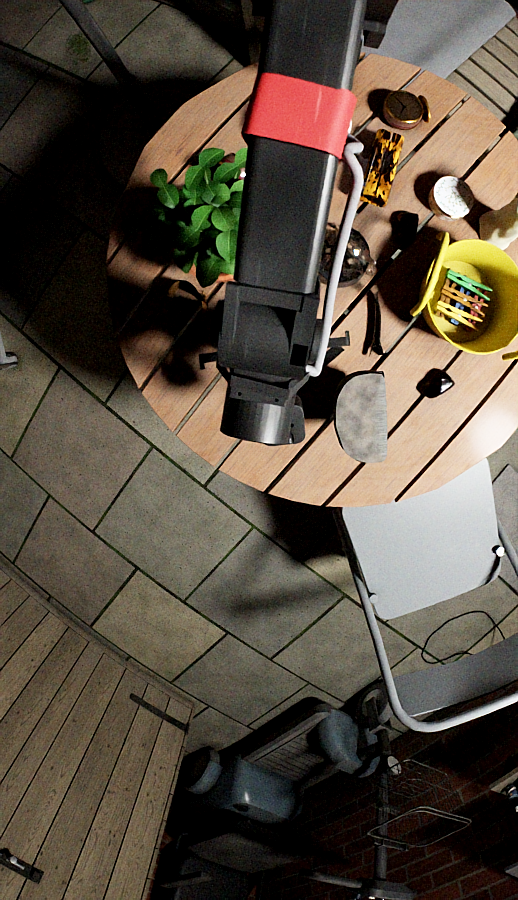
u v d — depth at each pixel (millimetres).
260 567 1438
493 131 431
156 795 1131
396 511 871
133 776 1146
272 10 129
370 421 421
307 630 1501
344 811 1506
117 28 946
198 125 464
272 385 304
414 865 1008
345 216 248
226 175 341
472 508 858
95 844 832
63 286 1225
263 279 230
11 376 1318
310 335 244
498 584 1405
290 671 1567
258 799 1397
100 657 1527
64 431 1357
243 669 1576
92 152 1095
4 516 1472
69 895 635
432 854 1001
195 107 456
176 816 1584
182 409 573
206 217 333
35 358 1295
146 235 336
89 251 1191
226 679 1599
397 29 595
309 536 1394
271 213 204
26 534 1484
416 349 530
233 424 335
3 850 638
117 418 1332
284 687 1592
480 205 467
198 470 1359
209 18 932
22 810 785
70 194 1138
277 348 253
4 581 1463
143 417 1325
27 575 1542
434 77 416
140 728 1356
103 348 1273
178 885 1022
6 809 754
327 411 561
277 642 1525
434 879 898
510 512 1315
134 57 986
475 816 1015
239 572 1449
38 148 1091
